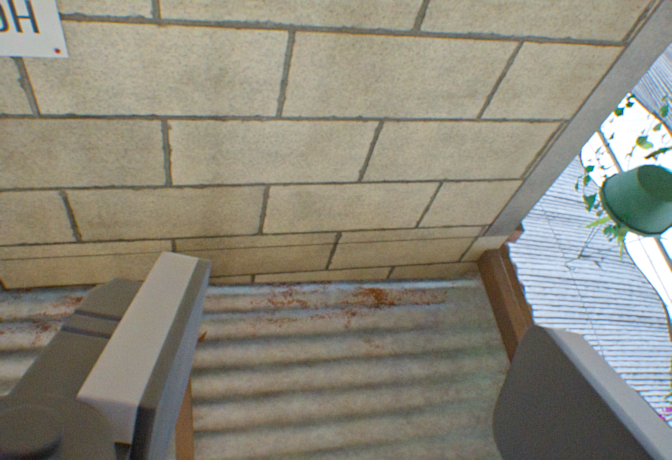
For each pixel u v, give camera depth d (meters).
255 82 0.966
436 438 1.531
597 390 0.072
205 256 1.419
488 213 1.477
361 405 1.529
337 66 0.966
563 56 1.038
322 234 1.425
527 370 0.089
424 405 1.581
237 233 1.355
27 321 1.415
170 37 0.861
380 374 1.592
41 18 0.796
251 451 1.393
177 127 1.024
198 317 0.082
